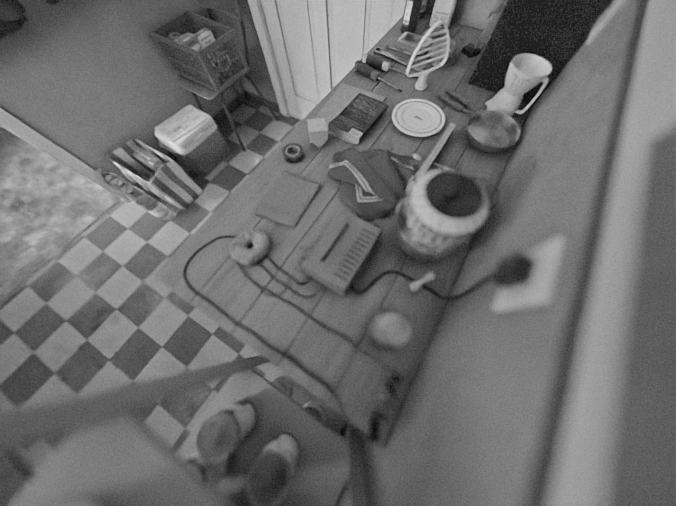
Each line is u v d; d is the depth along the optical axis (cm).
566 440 14.7
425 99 74.6
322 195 60.2
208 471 41.0
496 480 17.6
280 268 52.6
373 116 68.0
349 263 46.8
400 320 36.3
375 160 60.9
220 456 40.5
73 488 21.4
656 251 14.1
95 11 110.3
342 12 112.7
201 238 55.5
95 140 132.6
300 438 49.9
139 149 144.9
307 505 45.8
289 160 63.4
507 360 23.3
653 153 18.1
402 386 43.4
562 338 18.8
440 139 63.2
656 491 9.3
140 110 143.7
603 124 29.8
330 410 81.8
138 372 121.9
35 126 111.6
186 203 158.4
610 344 15.3
